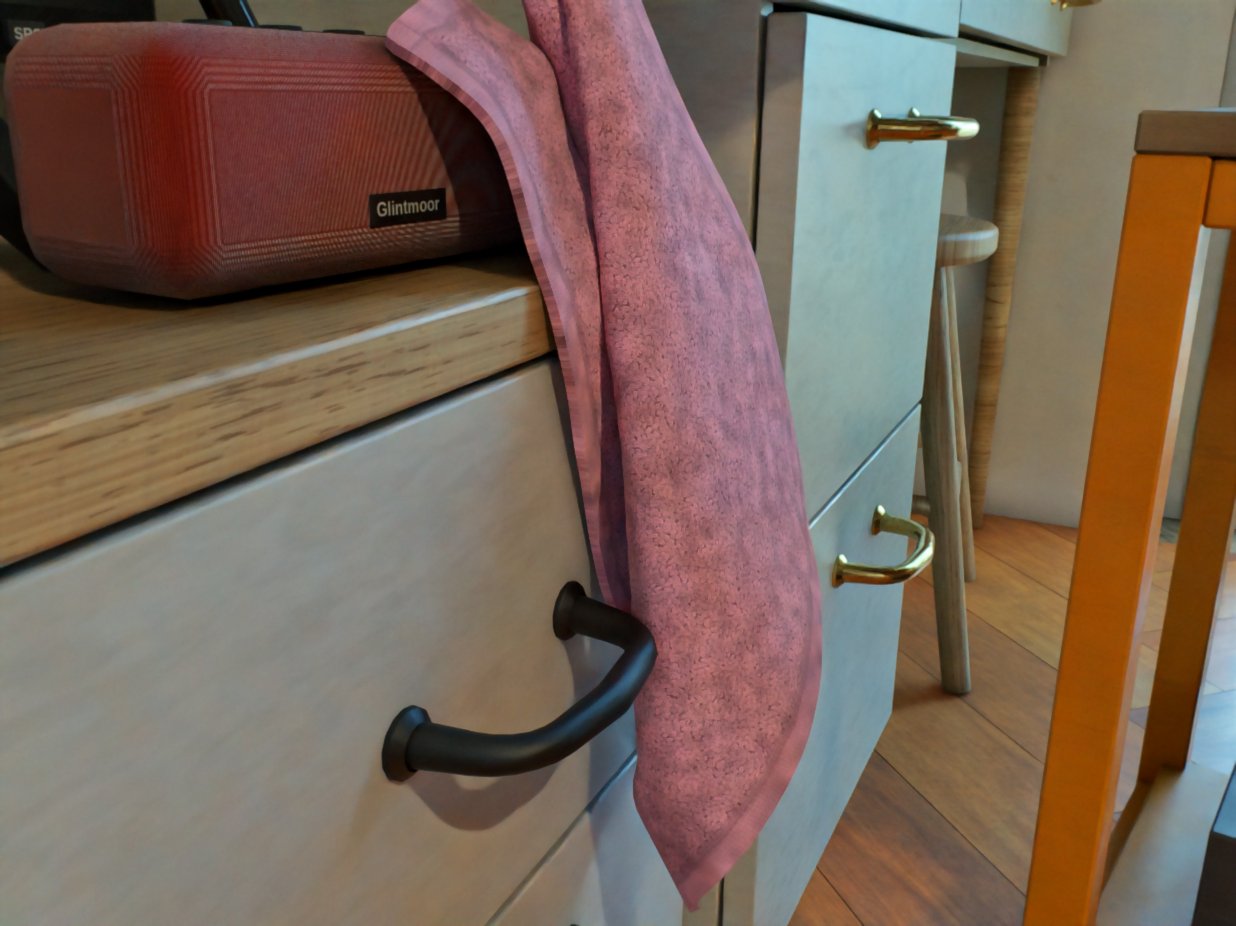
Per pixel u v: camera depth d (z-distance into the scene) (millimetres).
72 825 218
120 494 216
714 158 514
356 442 282
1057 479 1605
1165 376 456
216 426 236
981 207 1554
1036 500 1626
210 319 287
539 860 412
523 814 394
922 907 856
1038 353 1572
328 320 287
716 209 418
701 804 393
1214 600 731
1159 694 764
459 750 309
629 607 429
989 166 1536
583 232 375
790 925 836
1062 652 508
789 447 453
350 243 327
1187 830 704
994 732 1092
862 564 676
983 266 1573
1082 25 1445
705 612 383
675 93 411
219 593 245
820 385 587
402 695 315
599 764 449
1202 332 1568
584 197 385
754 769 393
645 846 510
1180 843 691
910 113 679
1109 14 1429
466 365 319
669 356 376
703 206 409
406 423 299
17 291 321
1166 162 438
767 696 395
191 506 237
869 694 836
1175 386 459
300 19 589
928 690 1167
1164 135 436
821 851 759
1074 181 1496
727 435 397
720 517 388
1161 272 448
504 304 332
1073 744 514
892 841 931
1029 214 1530
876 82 602
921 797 989
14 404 208
